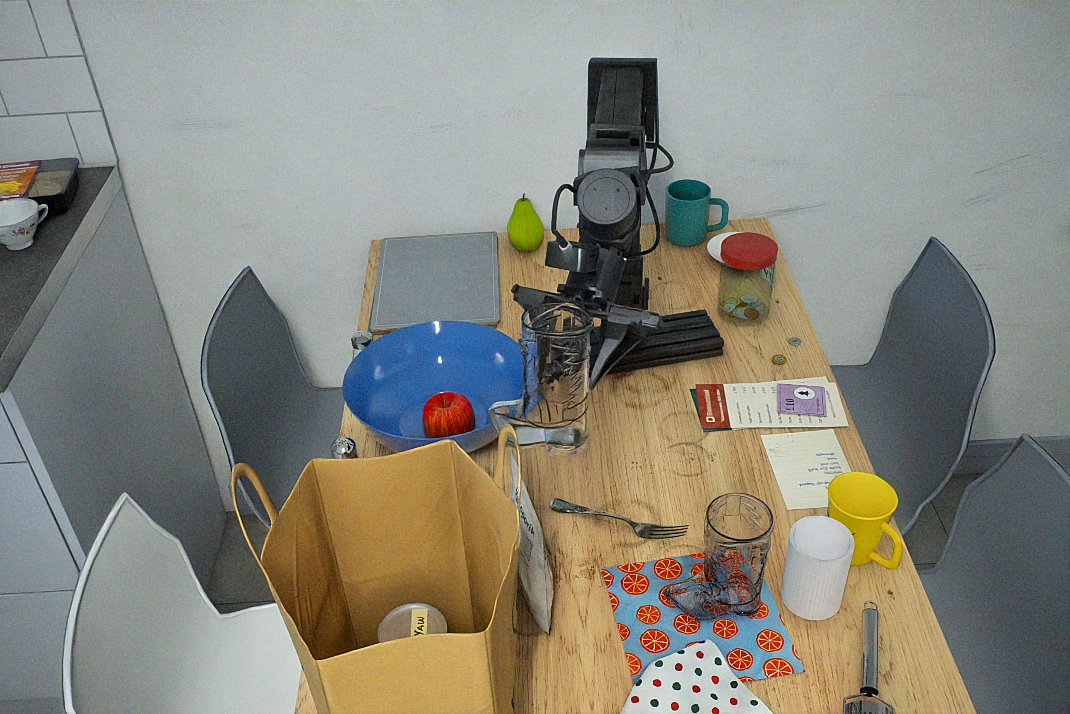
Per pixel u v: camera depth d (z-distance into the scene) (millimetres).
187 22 1755
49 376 1584
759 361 1635
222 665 1542
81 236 1724
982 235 2069
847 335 2210
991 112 1908
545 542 1260
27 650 1812
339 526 1081
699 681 1164
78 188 1826
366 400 1541
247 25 1761
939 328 1767
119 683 1291
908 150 1949
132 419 1901
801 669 1188
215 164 1916
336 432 1973
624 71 1328
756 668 1191
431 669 870
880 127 1918
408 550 1121
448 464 1052
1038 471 1373
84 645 1229
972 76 1864
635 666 1200
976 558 1511
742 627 1237
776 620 1243
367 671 853
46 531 1635
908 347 1876
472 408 1487
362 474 1030
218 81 1819
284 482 1825
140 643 1373
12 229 1621
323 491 1046
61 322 1635
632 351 1618
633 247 1491
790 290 1785
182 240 2011
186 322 2128
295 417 1935
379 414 1539
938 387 1754
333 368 2214
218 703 1501
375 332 1731
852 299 2153
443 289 1811
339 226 2004
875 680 1151
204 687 1500
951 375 1705
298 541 1009
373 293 1833
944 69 1854
